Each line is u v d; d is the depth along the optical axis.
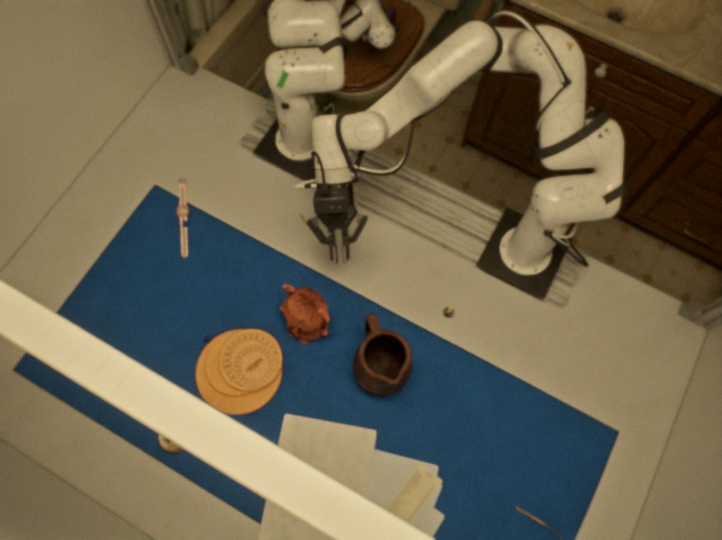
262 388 1.377
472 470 1.345
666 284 2.273
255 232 1.542
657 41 1.618
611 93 1.781
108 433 1.366
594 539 1.298
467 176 2.425
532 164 2.256
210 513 1.310
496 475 1.342
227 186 1.587
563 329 1.460
